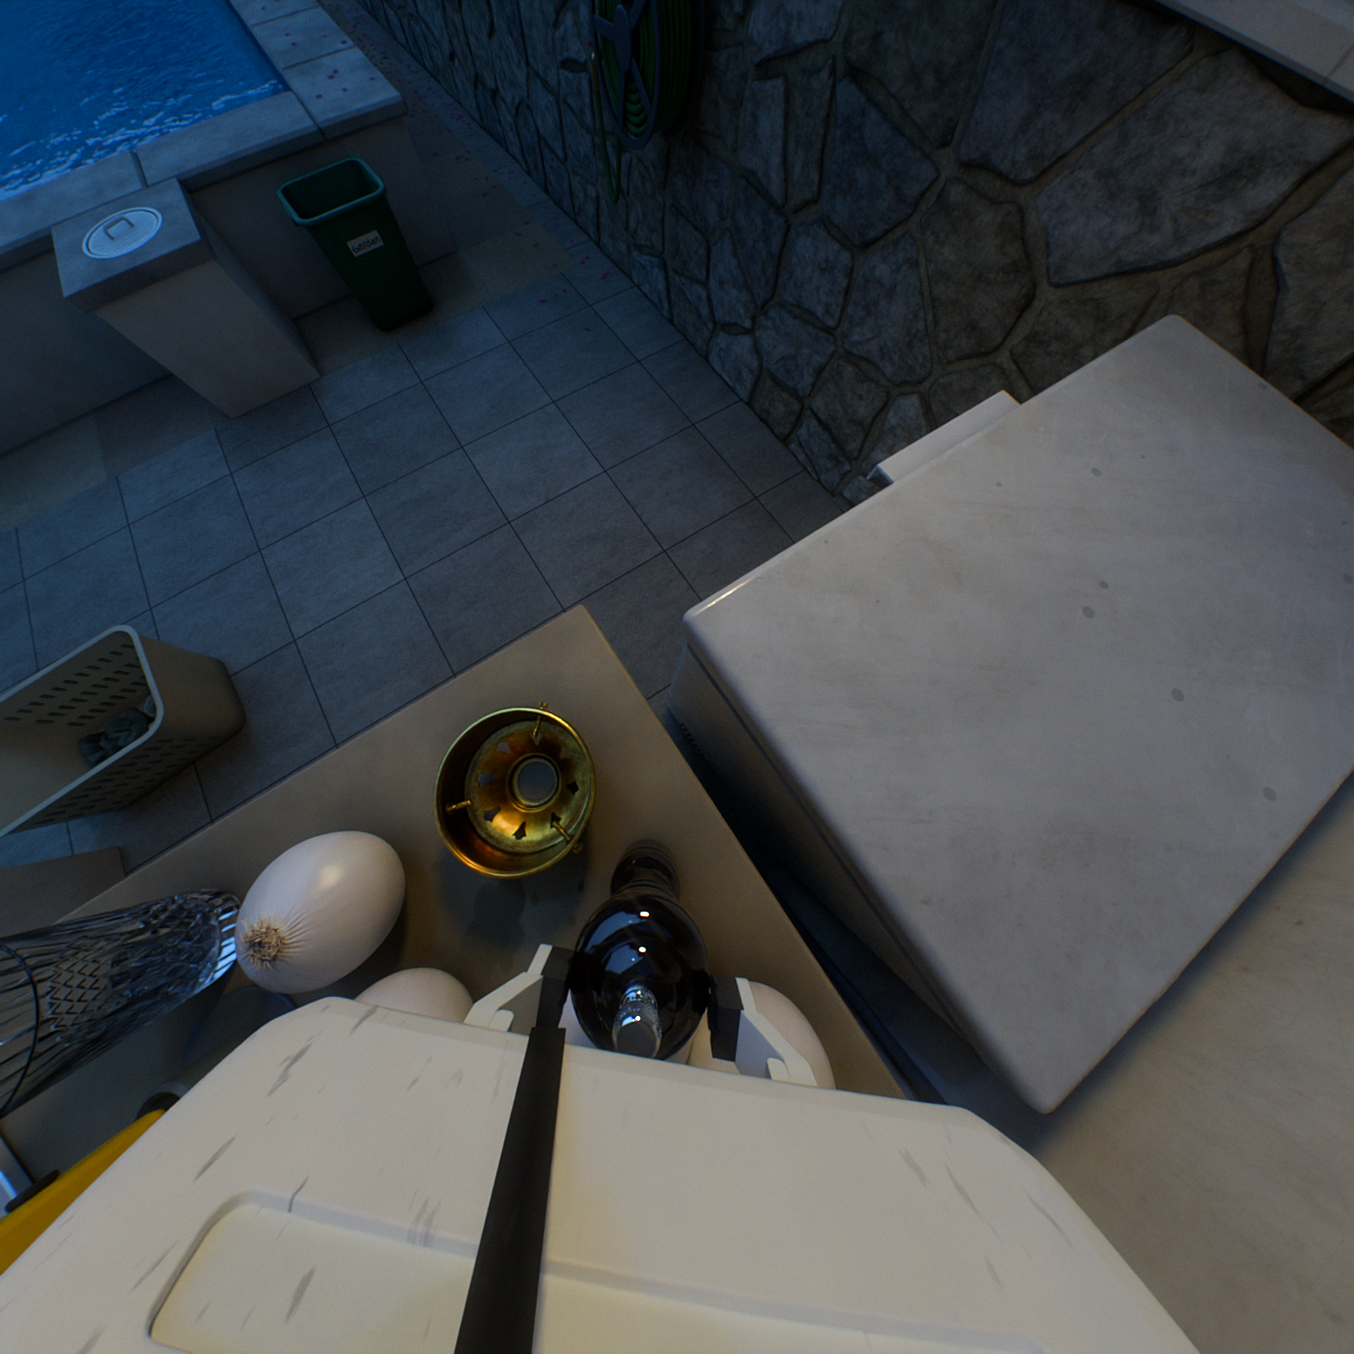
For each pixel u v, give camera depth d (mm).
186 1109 65
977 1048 294
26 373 1312
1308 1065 260
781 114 834
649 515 1359
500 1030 99
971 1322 54
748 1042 115
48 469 1412
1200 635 354
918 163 696
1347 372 462
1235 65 411
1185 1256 226
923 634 352
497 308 1643
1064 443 414
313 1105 70
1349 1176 214
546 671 289
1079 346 657
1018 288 678
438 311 1638
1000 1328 53
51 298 1217
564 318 1627
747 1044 115
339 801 263
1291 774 319
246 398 1447
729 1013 120
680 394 1512
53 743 1050
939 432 440
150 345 1189
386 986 199
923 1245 62
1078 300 631
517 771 269
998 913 290
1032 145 574
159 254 1048
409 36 2147
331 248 1295
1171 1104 285
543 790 266
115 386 1477
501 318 1626
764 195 984
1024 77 539
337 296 1652
